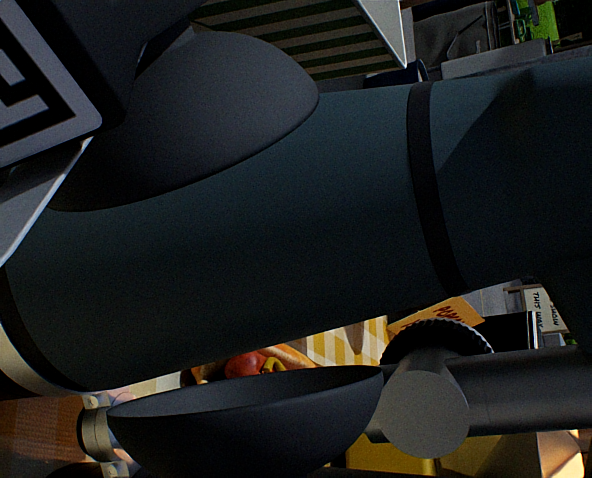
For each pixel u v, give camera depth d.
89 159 0.091
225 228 0.227
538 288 7.551
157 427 0.096
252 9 0.261
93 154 0.090
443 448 0.248
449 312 0.853
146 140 0.088
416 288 0.228
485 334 0.985
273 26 0.273
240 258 0.227
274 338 0.250
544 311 7.510
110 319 0.243
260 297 0.233
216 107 0.090
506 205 0.209
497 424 0.242
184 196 0.231
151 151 0.088
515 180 0.207
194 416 0.094
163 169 0.088
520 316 0.986
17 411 0.313
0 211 0.074
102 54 0.071
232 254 0.228
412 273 0.223
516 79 0.210
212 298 0.234
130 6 0.077
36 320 0.247
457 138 0.212
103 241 0.236
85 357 0.254
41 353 0.254
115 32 0.074
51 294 0.243
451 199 0.211
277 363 0.432
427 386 0.245
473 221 0.212
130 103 0.090
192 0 0.091
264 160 0.227
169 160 0.088
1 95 0.071
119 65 0.074
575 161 0.200
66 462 0.334
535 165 0.204
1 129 0.074
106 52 0.072
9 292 0.245
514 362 0.242
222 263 0.229
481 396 0.241
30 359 0.257
